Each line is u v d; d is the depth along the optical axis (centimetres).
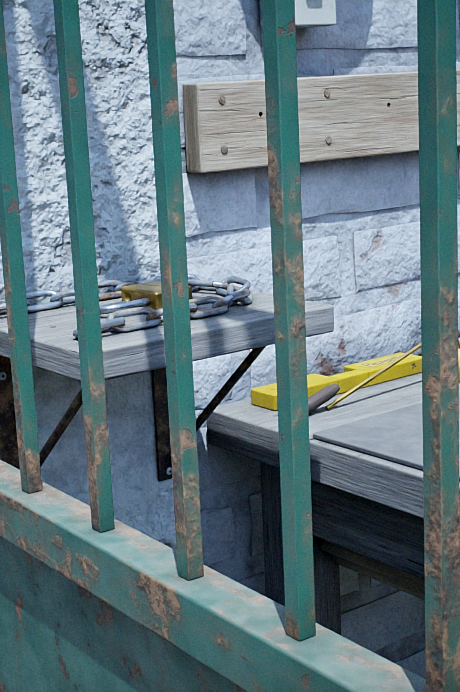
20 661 100.3
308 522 65.8
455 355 54.9
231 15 129.4
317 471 119.5
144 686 83.2
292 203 62.0
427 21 51.7
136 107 118.0
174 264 71.3
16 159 111.2
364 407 130.6
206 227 131.3
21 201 112.1
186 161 128.2
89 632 88.8
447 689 57.9
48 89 112.1
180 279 71.7
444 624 57.1
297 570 65.8
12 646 101.1
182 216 71.2
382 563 125.1
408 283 151.2
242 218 133.9
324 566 133.4
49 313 109.3
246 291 107.5
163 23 68.6
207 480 136.3
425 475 56.3
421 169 53.4
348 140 137.8
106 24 114.8
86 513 88.0
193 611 73.0
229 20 129.4
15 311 89.8
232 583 74.7
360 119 138.4
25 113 111.1
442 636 57.2
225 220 132.6
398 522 118.6
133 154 118.5
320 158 135.7
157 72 69.1
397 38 144.0
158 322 101.2
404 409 126.9
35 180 112.6
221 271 133.3
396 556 119.6
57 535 86.7
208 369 134.2
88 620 88.7
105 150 116.6
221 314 105.2
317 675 63.7
